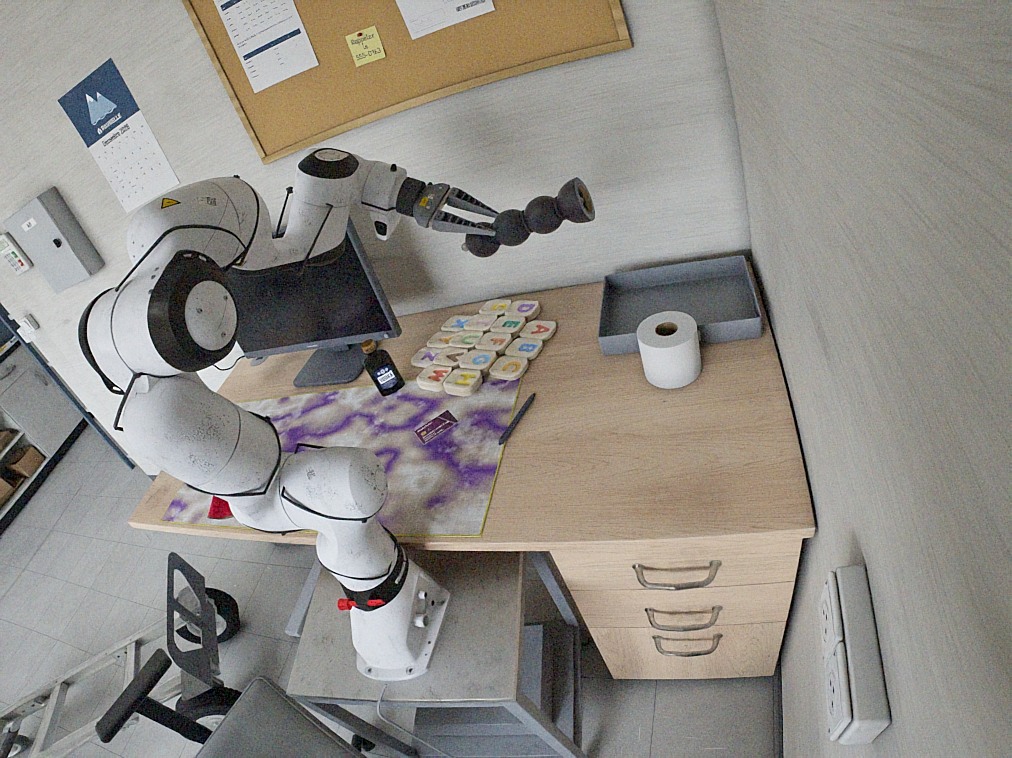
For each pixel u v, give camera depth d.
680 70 0.978
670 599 0.938
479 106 1.118
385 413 1.227
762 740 1.058
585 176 1.185
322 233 0.813
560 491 0.908
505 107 1.109
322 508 0.686
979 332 0.213
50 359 2.169
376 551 0.805
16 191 1.493
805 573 0.817
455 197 0.900
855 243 0.407
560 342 1.219
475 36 0.999
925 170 0.242
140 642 1.558
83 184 1.429
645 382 1.036
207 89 1.169
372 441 1.166
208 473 0.551
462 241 1.364
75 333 1.976
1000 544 0.203
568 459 0.955
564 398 1.077
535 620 1.520
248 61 1.093
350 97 1.133
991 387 0.206
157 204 0.500
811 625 0.745
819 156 0.462
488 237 0.898
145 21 1.050
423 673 0.832
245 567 2.038
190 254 0.518
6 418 3.123
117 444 3.287
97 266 1.623
